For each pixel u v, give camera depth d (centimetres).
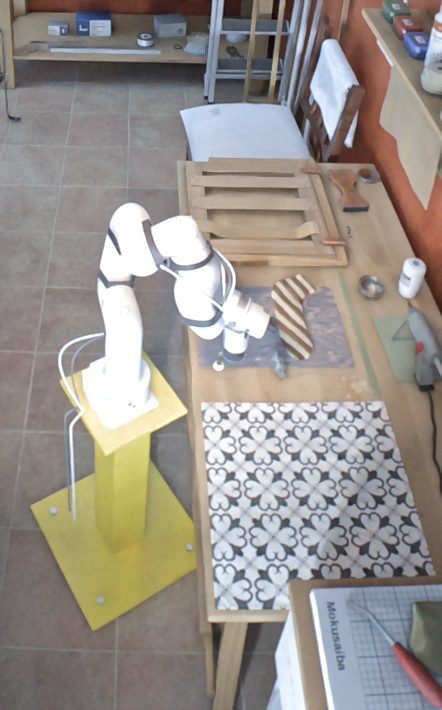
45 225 306.0
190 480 207.8
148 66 428.4
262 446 151.5
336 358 171.8
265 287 192.3
